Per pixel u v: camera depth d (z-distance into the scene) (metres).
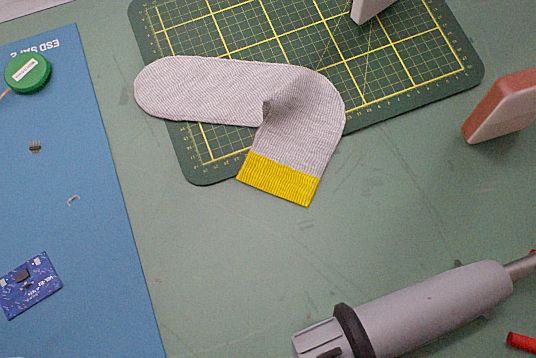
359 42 0.479
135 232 0.429
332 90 0.460
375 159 0.444
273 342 0.396
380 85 0.463
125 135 0.459
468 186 0.433
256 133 0.439
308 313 0.403
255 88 0.463
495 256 0.412
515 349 0.389
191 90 0.463
